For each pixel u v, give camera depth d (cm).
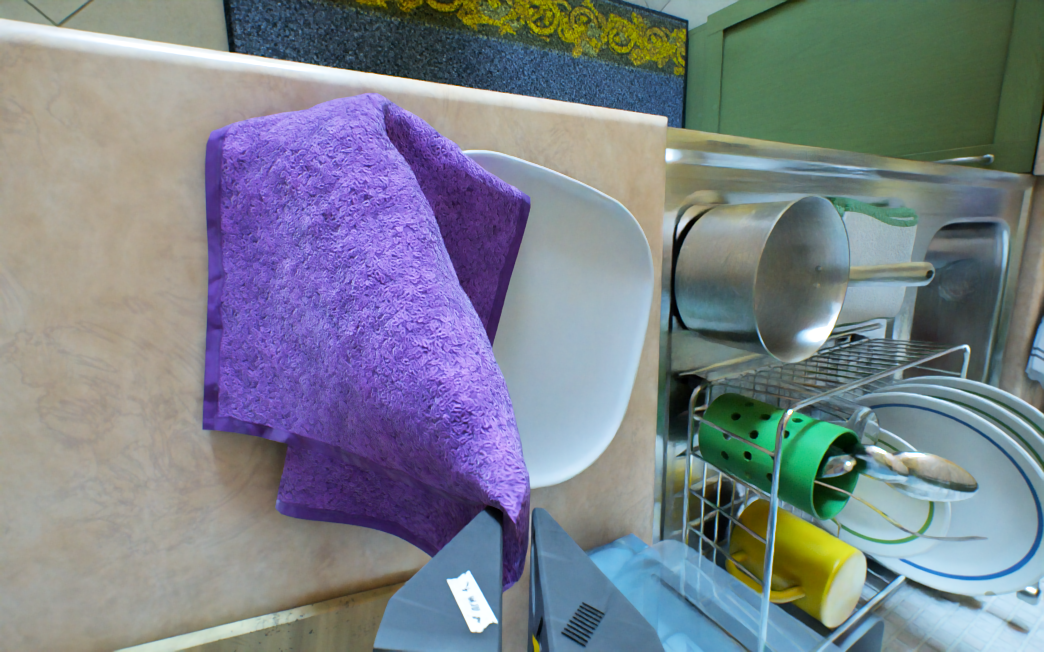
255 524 22.9
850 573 42.3
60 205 17.6
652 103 146.2
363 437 18.3
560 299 29.1
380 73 104.5
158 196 19.1
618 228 30.3
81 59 17.3
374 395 17.0
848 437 37.4
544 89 126.1
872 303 58.2
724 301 36.7
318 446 20.0
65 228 17.8
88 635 20.1
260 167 18.8
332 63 99.4
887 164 55.3
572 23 127.3
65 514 19.1
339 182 17.8
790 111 121.7
